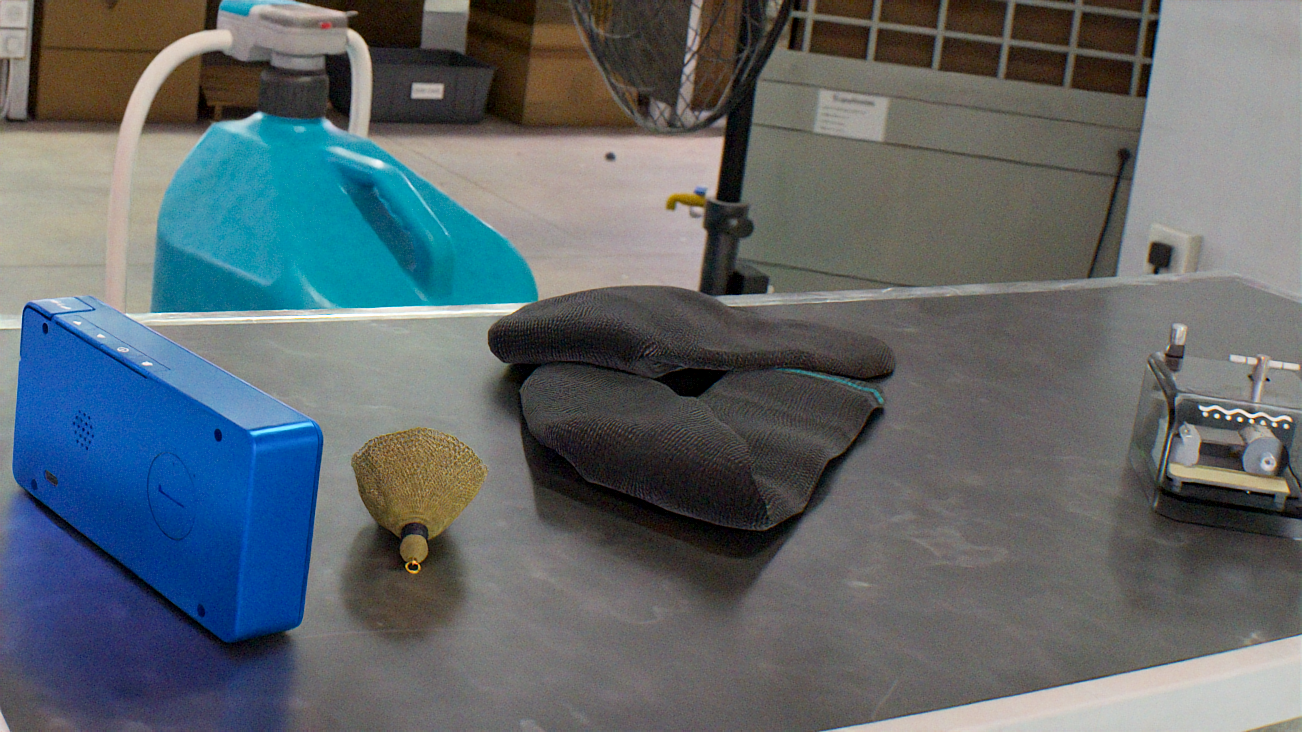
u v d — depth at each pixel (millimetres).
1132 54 3127
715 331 791
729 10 6842
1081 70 3167
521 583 571
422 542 579
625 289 807
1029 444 725
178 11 5747
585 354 762
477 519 621
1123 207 3139
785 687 508
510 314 799
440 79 6110
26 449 613
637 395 733
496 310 870
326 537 598
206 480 522
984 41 3212
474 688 500
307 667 507
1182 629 551
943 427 742
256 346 794
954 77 3236
